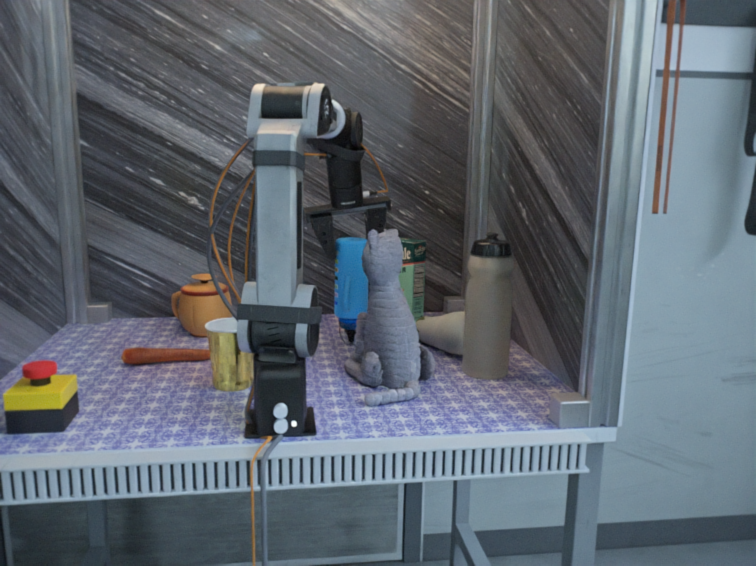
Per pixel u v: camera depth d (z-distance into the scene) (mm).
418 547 1764
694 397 1783
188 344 1225
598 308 852
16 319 1092
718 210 1683
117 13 1282
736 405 1805
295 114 837
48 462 771
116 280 1384
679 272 1704
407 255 1332
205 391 993
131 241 1372
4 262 1047
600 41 920
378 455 816
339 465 812
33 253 1171
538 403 966
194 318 1240
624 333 862
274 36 1330
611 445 1780
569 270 1028
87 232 1356
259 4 1314
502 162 1328
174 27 1301
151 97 1321
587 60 959
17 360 1093
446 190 1442
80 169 1321
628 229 834
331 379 1052
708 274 1715
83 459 780
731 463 1840
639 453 1796
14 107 1096
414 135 1409
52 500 769
